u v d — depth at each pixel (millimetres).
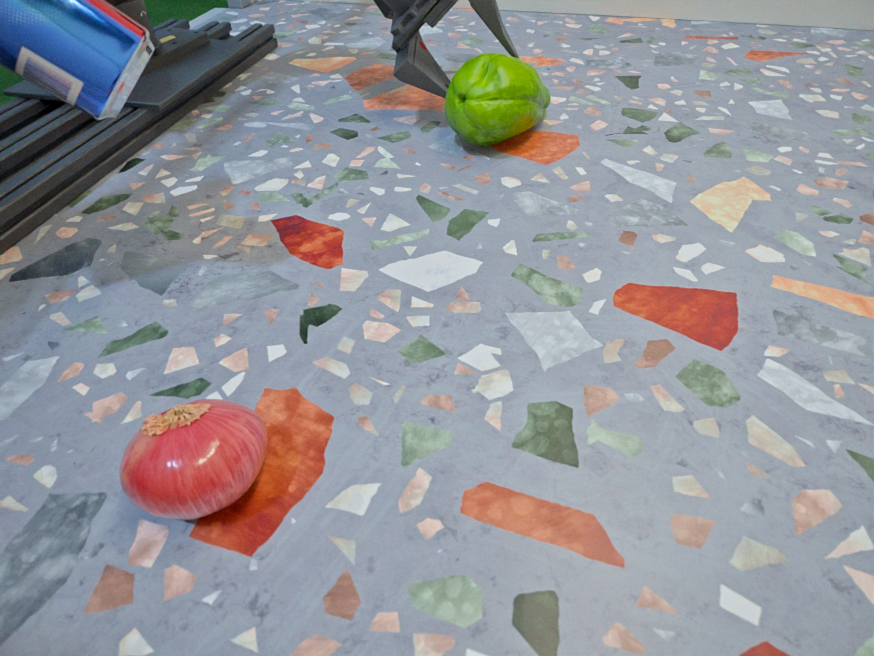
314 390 332
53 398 331
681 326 365
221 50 669
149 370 346
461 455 297
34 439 310
